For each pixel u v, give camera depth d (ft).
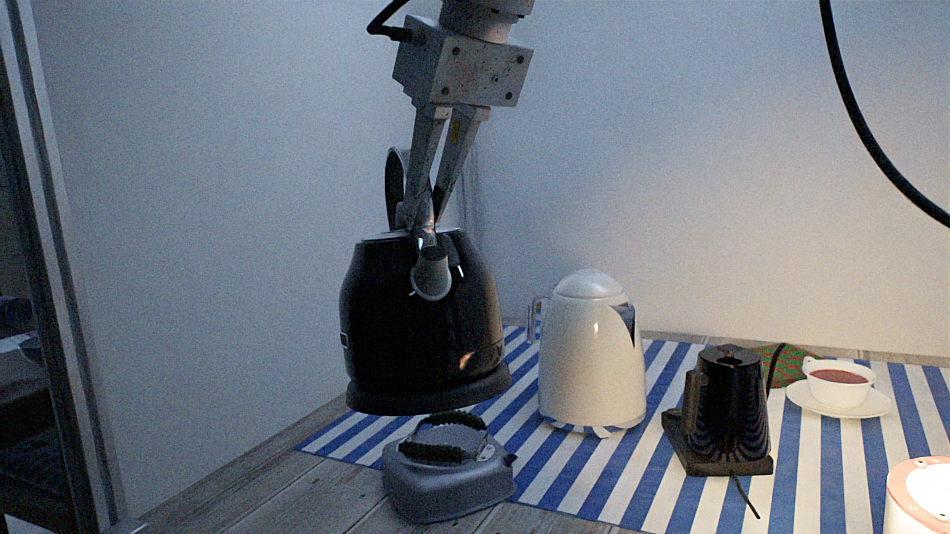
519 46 1.688
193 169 3.066
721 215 4.502
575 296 3.301
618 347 3.260
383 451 3.034
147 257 2.875
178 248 3.013
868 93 3.952
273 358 3.577
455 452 2.771
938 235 3.938
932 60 3.772
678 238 4.674
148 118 2.850
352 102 4.080
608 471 3.009
